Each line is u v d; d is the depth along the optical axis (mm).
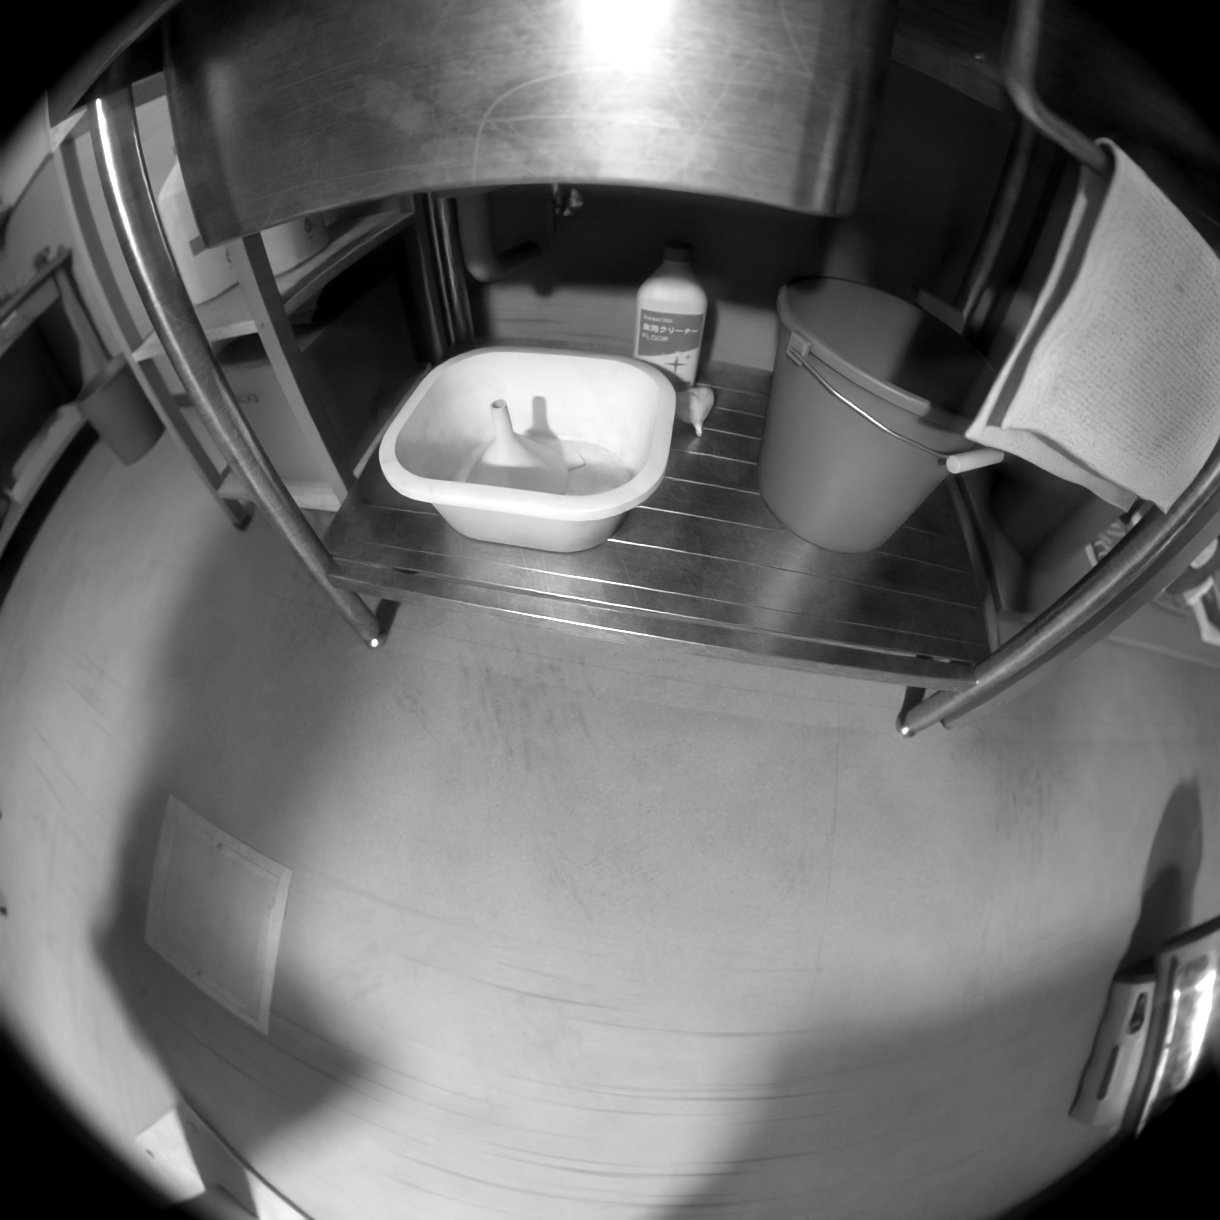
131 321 382
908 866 532
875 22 82
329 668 665
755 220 577
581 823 575
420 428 507
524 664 687
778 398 474
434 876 524
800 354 377
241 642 675
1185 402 122
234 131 136
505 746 624
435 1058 381
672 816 583
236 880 471
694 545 550
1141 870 432
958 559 561
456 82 142
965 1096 284
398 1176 236
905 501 454
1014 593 590
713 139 165
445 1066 376
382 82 135
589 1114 350
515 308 787
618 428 600
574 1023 430
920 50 230
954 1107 277
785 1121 328
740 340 774
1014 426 198
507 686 669
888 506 462
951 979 424
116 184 98
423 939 476
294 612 712
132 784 507
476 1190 245
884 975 446
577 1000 448
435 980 447
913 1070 345
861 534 515
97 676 598
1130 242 82
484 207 440
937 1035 373
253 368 506
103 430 784
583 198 592
